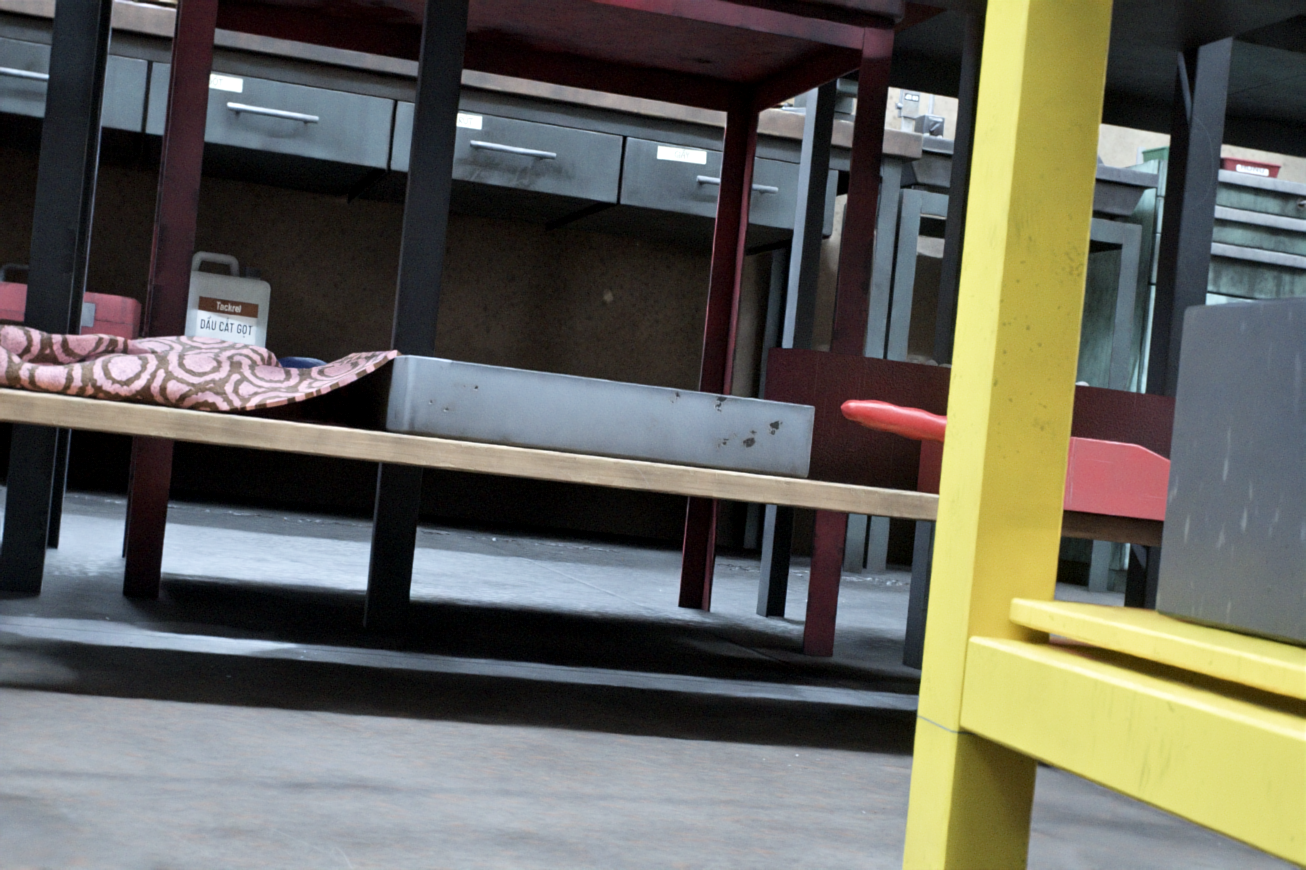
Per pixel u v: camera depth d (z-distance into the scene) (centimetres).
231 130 360.0
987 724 65.0
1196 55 197.0
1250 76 247.3
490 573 275.7
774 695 166.4
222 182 429.9
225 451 431.5
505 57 245.0
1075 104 67.9
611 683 161.7
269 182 417.4
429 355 183.3
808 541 468.3
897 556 474.4
